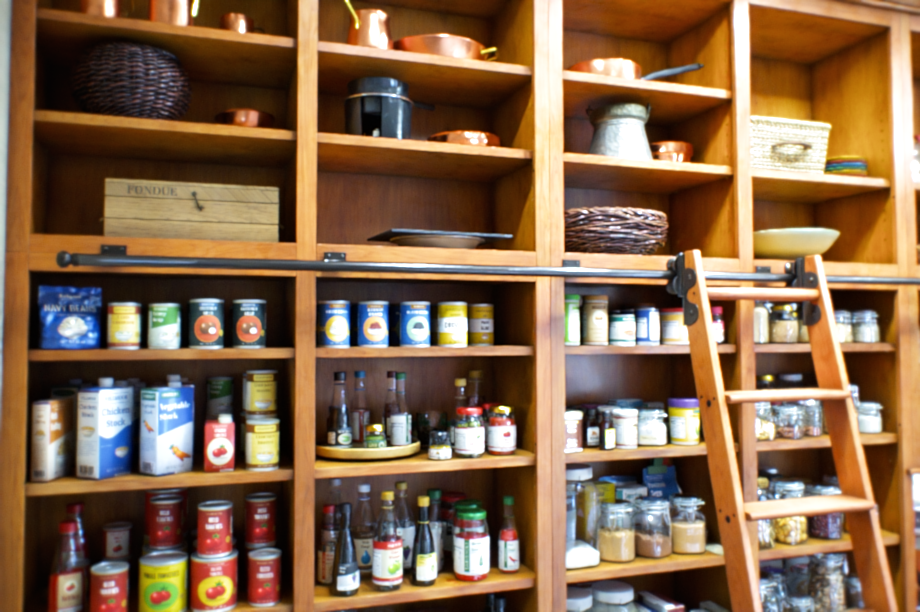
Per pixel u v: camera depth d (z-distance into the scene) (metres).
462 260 1.946
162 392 1.739
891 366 2.454
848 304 2.619
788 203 2.739
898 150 2.434
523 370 2.131
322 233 2.200
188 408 1.794
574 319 2.084
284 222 2.166
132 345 1.723
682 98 2.263
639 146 2.192
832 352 2.053
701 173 2.239
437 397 2.289
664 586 2.510
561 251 2.037
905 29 2.466
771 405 2.483
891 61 2.445
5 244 1.619
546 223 2.026
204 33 1.788
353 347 1.912
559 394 2.017
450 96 2.241
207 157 2.023
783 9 2.319
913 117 2.950
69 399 1.749
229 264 1.689
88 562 1.839
